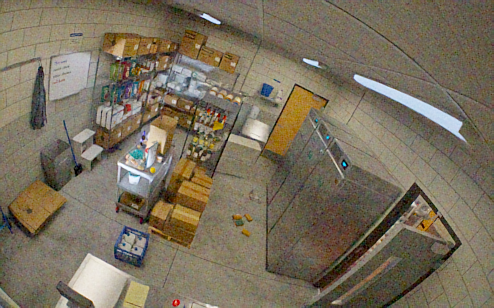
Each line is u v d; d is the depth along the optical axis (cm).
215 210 354.3
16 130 157.1
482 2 8.3
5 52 102.7
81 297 73.8
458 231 119.6
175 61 495.9
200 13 264.1
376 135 299.3
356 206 219.7
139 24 330.5
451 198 141.4
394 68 70.1
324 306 151.7
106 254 209.7
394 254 116.8
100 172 309.1
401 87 98.3
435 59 34.7
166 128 286.9
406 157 223.2
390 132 268.8
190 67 500.4
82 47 222.8
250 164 453.3
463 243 108.6
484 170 110.4
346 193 212.9
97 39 245.1
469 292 75.8
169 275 226.4
